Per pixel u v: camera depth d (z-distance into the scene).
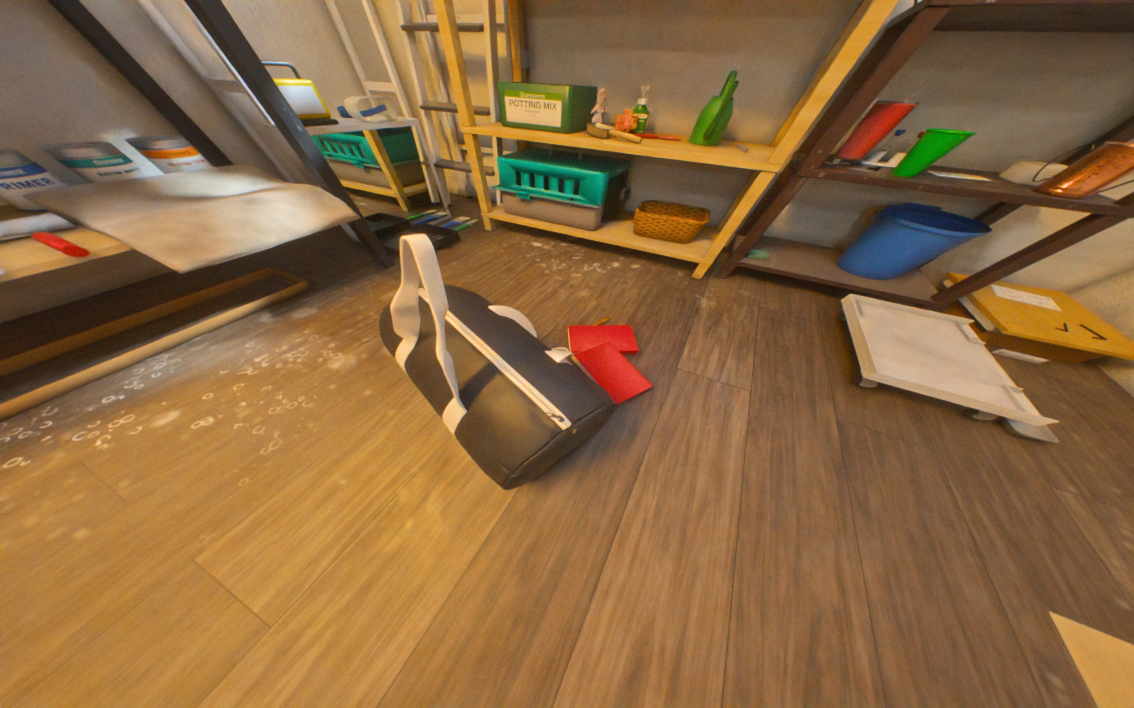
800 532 0.450
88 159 0.612
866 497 0.493
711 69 0.816
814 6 0.667
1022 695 0.336
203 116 0.820
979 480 0.524
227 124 0.864
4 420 0.529
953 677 0.344
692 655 0.348
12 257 0.470
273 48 0.868
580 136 0.852
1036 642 0.369
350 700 0.313
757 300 0.934
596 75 0.930
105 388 0.588
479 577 0.394
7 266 0.450
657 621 0.369
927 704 0.328
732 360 0.725
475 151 0.962
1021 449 0.574
